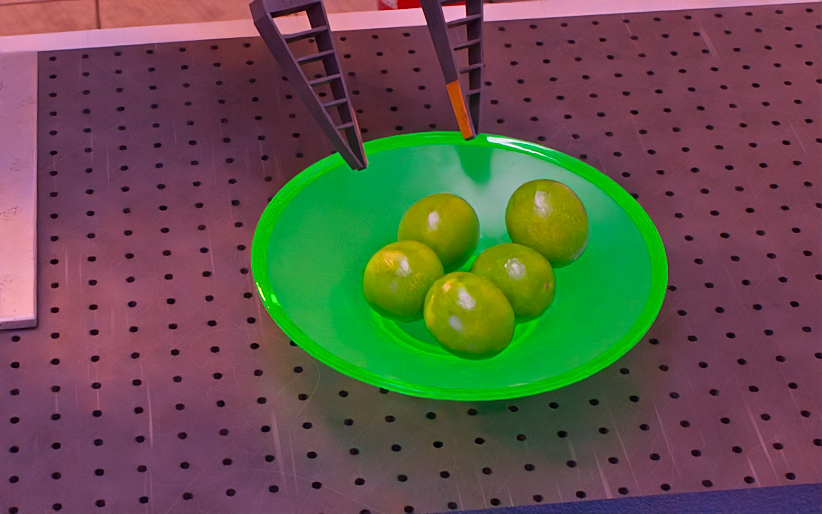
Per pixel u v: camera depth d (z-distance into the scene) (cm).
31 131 130.0
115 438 107.9
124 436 108.0
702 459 105.9
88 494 104.5
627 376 111.3
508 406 109.5
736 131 130.5
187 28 142.3
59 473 105.9
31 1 285.0
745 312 115.6
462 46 116.3
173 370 112.3
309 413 109.3
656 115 132.1
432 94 134.4
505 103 133.5
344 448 107.0
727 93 134.2
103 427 108.6
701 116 132.0
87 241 121.9
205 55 138.8
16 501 104.2
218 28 142.3
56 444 107.9
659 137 130.0
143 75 136.9
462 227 113.6
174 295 117.6
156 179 127.0
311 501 103.9
